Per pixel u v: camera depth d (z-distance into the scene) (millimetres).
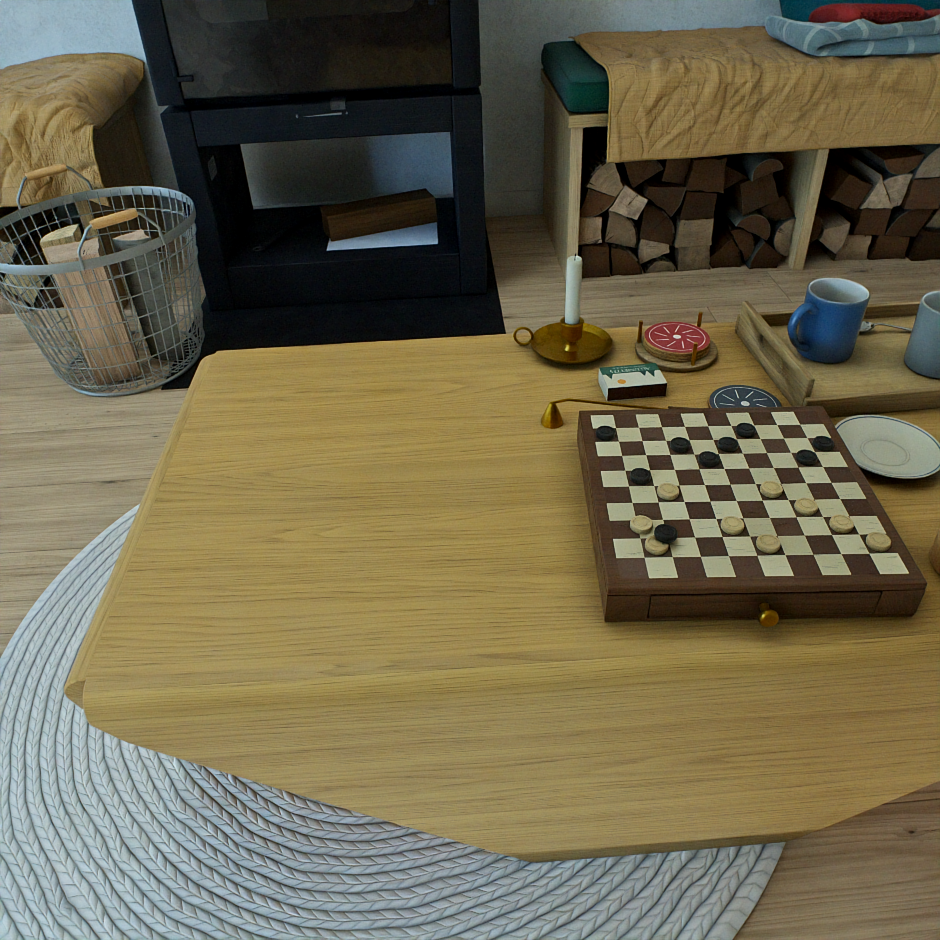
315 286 2098
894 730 803
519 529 868
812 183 2047
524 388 1094
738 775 837
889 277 2146
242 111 1822
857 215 2166
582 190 2109
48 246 1745
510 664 728
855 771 848
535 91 2377
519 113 2413
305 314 2088
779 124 1908
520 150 2481
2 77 2060
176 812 994
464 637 752
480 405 1064
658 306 2054
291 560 841
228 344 1974
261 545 861
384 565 831
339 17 1711
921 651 735
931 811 966
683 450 889
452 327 1999
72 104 1841
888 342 1145
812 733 797
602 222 2194
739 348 1161
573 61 2007
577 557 831
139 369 1864
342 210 2160
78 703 760
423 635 755
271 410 1071
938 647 735
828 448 882
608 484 852
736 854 928
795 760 826
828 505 813
